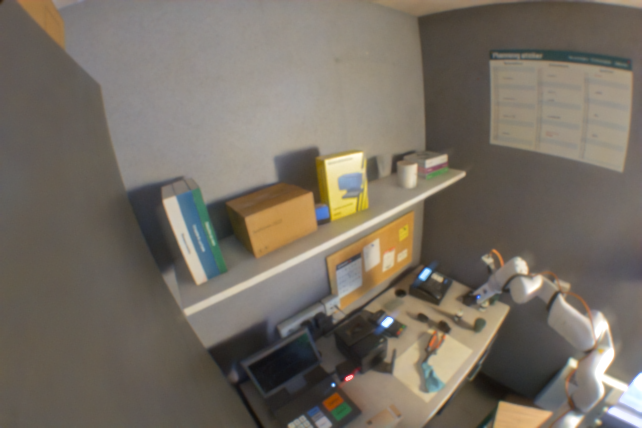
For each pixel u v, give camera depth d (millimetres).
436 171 1054
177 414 210
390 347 1045
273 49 656
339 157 714
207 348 806
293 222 668
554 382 850
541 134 767
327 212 746
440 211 1337
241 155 709
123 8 359
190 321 740
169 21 451
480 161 1046
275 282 922
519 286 647
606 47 410
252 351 945
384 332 1105
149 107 506
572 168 704
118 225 343
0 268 56
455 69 958
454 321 1112
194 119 592
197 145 620
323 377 874
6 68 60
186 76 538
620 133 492
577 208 727
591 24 413
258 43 622
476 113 972
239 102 654
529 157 846
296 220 672
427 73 1080
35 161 113
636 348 511
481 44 808
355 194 788
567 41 524
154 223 600
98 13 322
